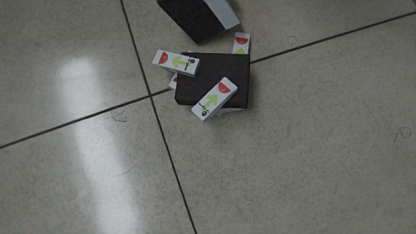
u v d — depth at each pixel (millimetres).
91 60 546
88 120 525
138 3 569
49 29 557
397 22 571
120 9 567
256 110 533
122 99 533
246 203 502
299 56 553
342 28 566
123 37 556
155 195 503
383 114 535
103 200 500
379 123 531
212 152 518
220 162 515
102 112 530
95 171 509
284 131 526
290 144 522
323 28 565
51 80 538
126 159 514
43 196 499
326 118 532
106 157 514
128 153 516
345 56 555
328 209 502
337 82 545
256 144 521
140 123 526
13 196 498
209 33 527
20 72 540
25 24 559
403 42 563
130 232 491
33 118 524
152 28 559
